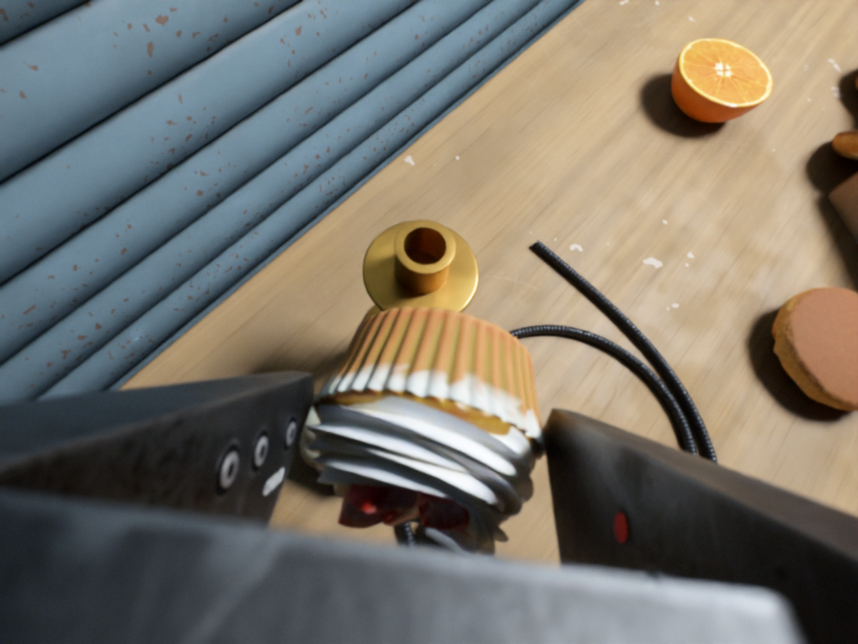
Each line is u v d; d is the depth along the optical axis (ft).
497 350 0.383
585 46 1.269
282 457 0.347
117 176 1.257
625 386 0.924
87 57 1.018
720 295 1.021
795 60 1.329
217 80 1.315
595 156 1.131
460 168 1.080
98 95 1.082
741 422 0.919
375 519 0.396
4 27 0.878
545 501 0.831
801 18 1.402
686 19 1.350
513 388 0.372
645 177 1.122
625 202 1.089
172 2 1.081
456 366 0.356
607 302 0.967
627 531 0.249
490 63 2.574
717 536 0.179
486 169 1.086
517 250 1.014
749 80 1.126
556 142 1.136
